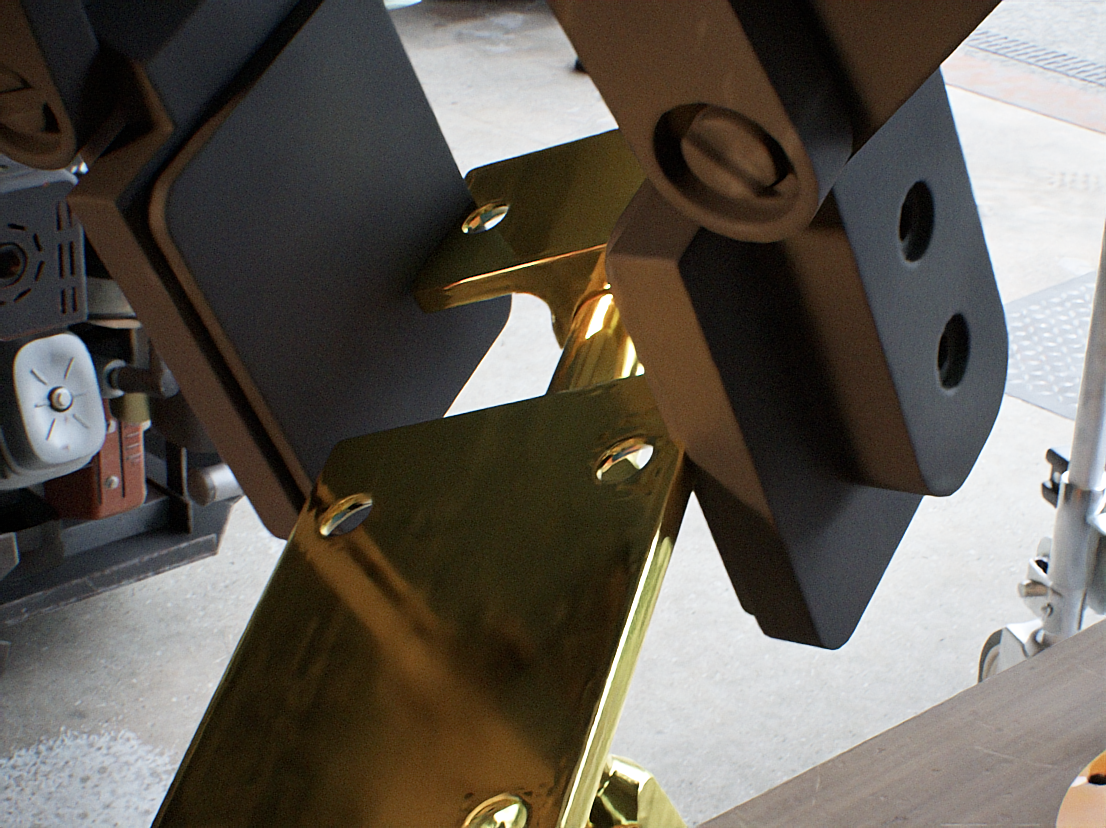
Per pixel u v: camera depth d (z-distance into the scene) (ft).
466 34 14.422
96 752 6.962
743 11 0.417
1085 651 2.468
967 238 0.526
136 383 6.475
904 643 7.837
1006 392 9.801
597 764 0.456
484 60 13.916
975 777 2.235
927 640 7.864
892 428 0.516
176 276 0.559
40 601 7.077
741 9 0.416
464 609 0.505
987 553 8.467
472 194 0.650
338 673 0.509
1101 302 6.407
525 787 0.453
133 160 0.548
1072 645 2.478
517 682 0.478
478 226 0.650
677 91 0.437
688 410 0.499
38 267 6.081
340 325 0.606
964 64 14.413
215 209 0.558
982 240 0.533
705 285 0.474
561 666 0.476
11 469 6.406
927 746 2.281
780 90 0.426
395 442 0.570
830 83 0.439
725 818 2.150
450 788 0.463
